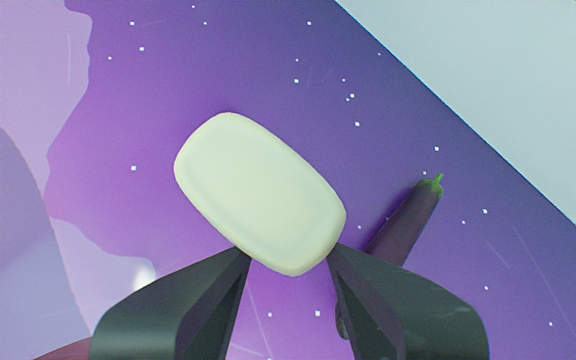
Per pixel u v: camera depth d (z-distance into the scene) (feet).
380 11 1.303
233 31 1.342
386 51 1.413
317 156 1.232
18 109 1.139
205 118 1.218
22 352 0.941
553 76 0.977
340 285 0.390
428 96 1.374
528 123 1.143
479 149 1.332
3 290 0.979
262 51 1.333
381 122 1.309
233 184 0.345
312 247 0.334
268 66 1.316
